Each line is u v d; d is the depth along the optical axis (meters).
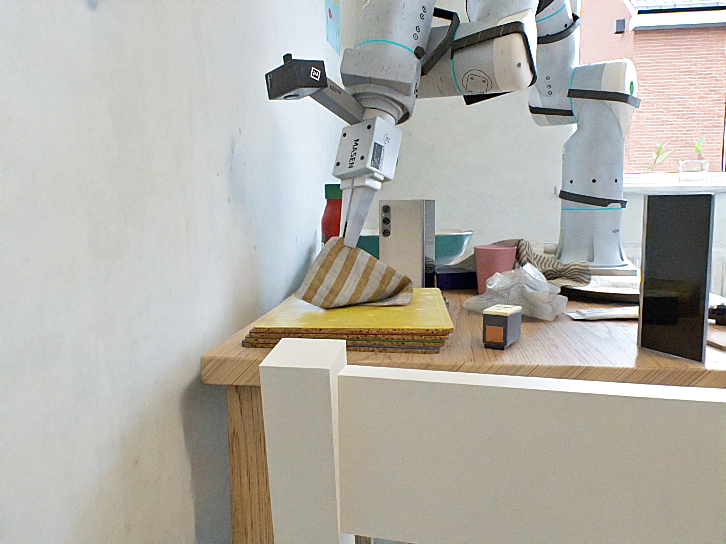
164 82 0.587
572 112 1.236
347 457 0.254
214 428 0.723
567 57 1.179
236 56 0.796
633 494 0.224
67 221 0.435
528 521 0.236
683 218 0.558
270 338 0.626
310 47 1.253
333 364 0.243
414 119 1.953
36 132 0.401
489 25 0.800
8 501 0.376
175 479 0.616
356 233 0.759
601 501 0.228
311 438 0.246
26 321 0.392
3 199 0.371
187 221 0.643
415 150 1.965
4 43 0.371
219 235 0.737
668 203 0.571
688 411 0.216
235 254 0.795
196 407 0.669
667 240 0.575
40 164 0.405
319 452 0.248
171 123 0.603
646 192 1.857
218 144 0.732
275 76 0.706
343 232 0.761
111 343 0.494
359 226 0.759
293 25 1.106
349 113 0.753
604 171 1.202
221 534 0.748
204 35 0.687
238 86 0.804
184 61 0.633
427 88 0.867
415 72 0.737
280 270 1.023
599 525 0.229
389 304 0.736
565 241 1.260
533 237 1.949
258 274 0.898
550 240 1.943
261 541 0.636
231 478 0.631
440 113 1.940
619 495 0.226
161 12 0.580
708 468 0.216
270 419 0.248
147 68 0.553
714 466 0.216
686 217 0.555
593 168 1.205
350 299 0.730
